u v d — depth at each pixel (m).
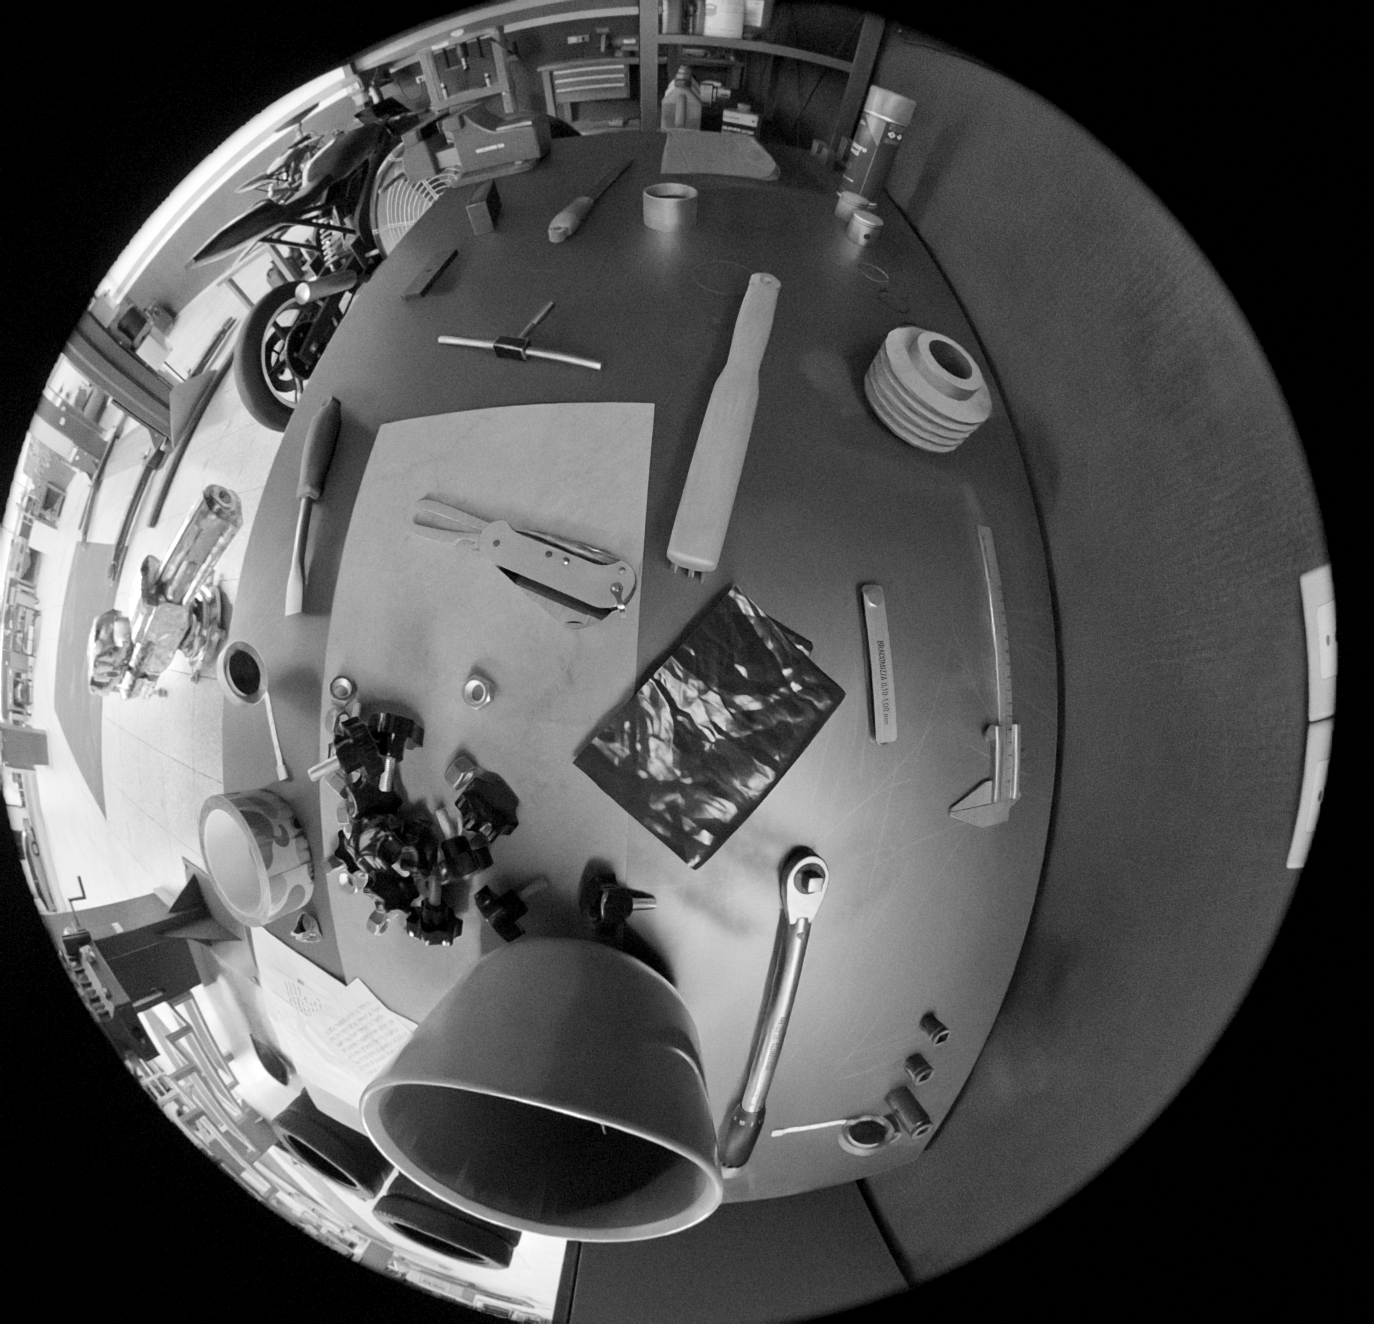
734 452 0.239
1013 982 0.246
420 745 0.242
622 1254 0.148
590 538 0.275
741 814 0.243
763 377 0.298
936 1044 0.205
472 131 0.258
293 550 0.277
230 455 1.212
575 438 0.284
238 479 1.192
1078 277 0.146
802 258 0.325
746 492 0.284
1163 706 0.162
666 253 0.321
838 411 0.295
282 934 0.234
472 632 0.266
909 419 0.259
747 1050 0.234
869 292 0.320
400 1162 0.073
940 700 0.268
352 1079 0.209
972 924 0.246
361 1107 0.077
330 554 0.276
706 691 0.253
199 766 1.037
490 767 0.256
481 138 0.279
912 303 0.321
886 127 0.192
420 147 0.257
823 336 0.307
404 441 0.285
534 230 0.330
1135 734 0.188
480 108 0.229
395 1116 0.094
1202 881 0.085
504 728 0.259
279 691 0.262
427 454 0.283
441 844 0.227
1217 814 0.090
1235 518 0.078
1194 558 0.126
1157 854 0.139
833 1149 0.211
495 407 0.292
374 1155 0.585
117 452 1.258
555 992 0.153
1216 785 0.097
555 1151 0.136
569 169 0.360
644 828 0.256
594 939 0.243
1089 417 0.209
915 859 0.254
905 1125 0.174
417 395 0.295
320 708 0.262
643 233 0.327
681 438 0.289
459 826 0.251
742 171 0.355
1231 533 0.085
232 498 0.867
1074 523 0.257
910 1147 0.204
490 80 0.746
